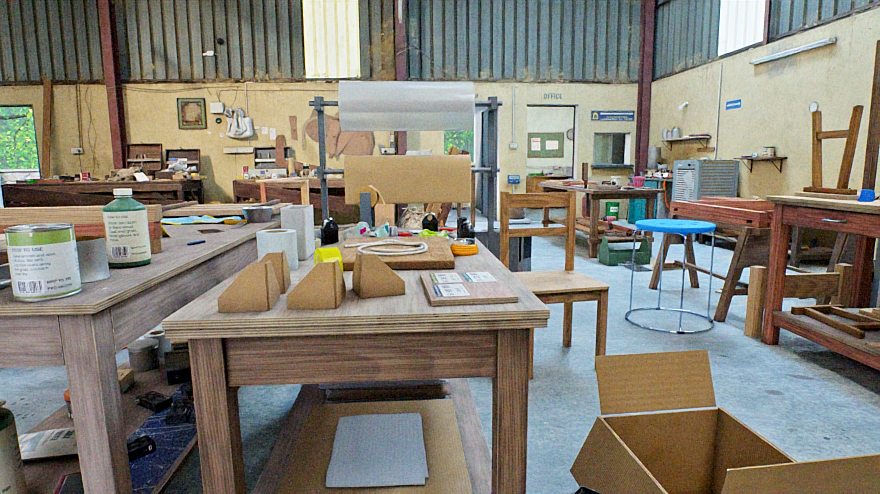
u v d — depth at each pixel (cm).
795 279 293.8
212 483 96.8
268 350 94.8
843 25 494.2
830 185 516.9
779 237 272.8
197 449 182.8
